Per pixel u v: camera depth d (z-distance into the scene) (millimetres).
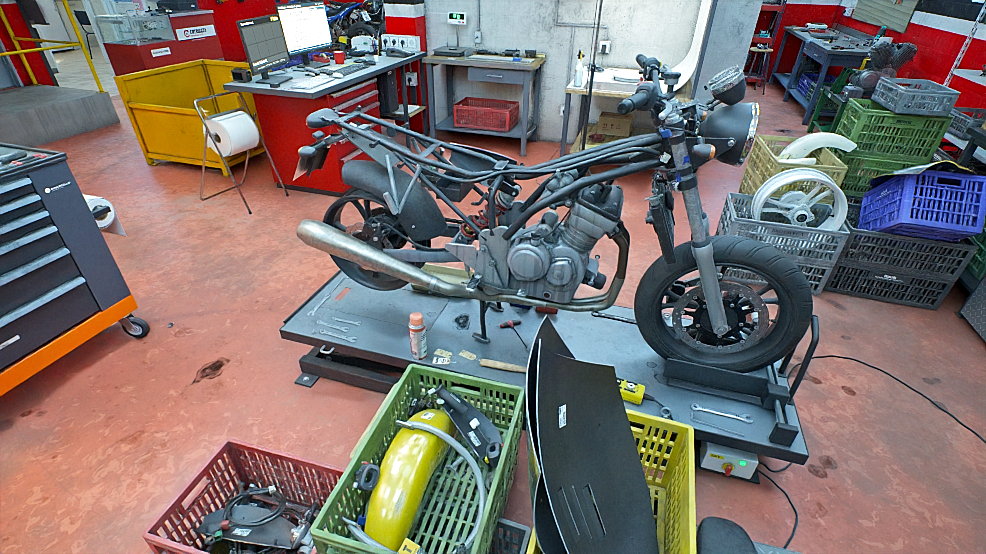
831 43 6018
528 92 4543
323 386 2221
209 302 2745
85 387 2193
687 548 1068
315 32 4029
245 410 2097
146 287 2859
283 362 2349
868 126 3460
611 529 1253
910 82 3262
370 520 1255
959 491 1826
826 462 1924
